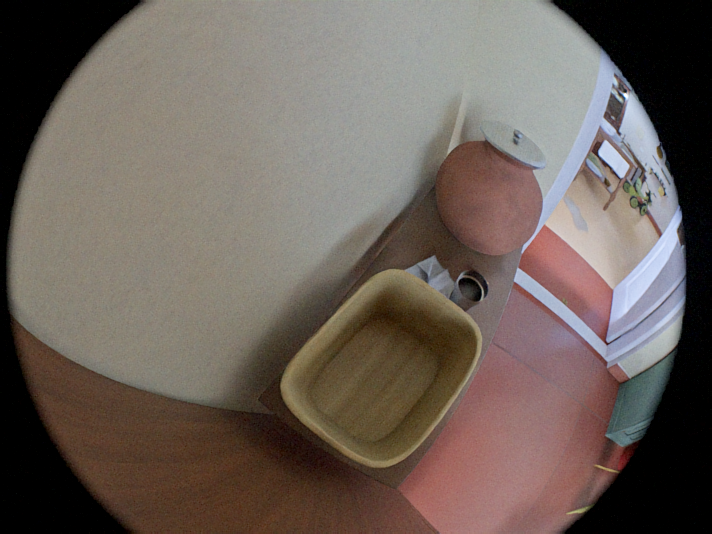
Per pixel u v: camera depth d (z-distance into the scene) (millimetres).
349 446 331
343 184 382
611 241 1324
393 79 308
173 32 68
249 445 303
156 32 57
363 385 489
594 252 1242
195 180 173
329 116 262
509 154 404
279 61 159
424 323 488
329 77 217
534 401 817
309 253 415
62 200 70
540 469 623
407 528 250
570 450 627
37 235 55
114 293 144
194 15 68
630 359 625
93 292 122
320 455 557
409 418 425
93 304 125
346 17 162
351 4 149
